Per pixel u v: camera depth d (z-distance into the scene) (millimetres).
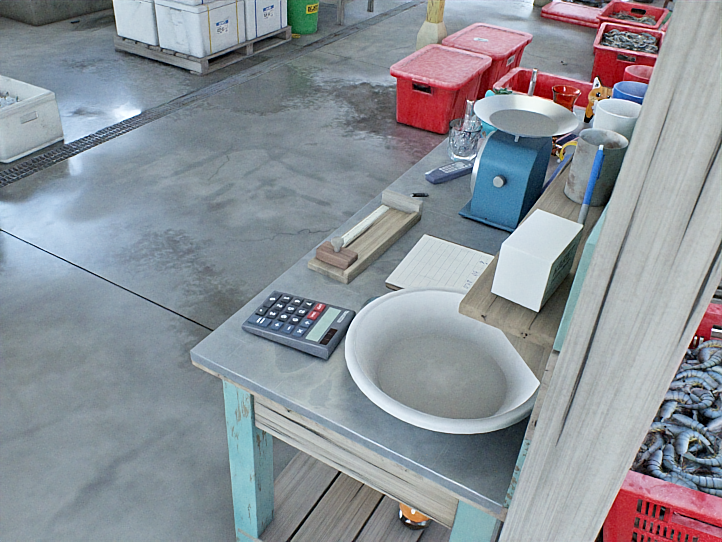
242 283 2656
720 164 437
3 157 3309
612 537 1237
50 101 3435
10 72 4335
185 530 1764
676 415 1303
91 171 3325
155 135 3707
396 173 3519
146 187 3230
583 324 551
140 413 2079
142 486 1866
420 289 1209
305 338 1157
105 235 2871
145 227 2942
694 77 419
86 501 1816
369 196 3298
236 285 2643
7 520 1755
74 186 3194
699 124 431
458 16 6183
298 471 1617
